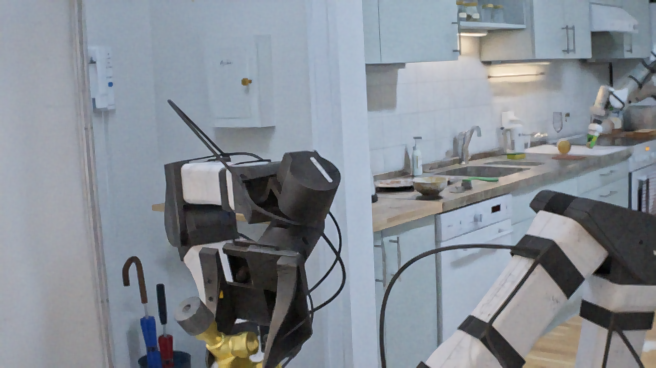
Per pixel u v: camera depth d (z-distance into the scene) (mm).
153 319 2704
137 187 2854
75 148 1455
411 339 3152
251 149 2602
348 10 2345
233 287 871
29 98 1386
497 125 4744
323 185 865
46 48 1401
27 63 1378
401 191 3523
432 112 4217
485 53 4541
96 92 2679
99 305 1483
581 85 5663
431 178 3459
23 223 1387
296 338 854
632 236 709
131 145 2825
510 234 3675
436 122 4250
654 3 5756
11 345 1371
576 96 5601
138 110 2840
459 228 3325
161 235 2945
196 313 790
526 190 3822
